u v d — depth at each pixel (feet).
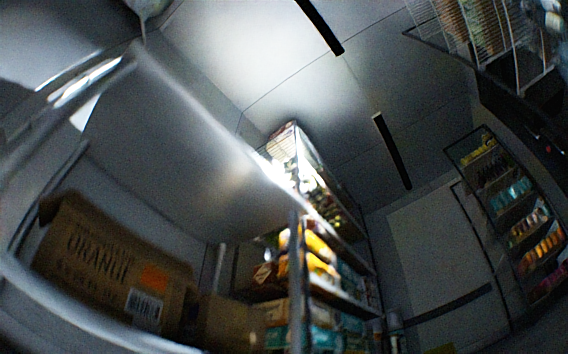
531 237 3.529
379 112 7.101
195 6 5.115
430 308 6.062
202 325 1.569
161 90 2.038
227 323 1.703
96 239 1.286
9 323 0.782
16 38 1.595
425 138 7.718
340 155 8.410
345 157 8.462
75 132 2.492
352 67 6.266
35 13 1.926
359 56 6.020
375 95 6.802
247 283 4.092
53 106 2.232
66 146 2.302
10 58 1.526
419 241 8.007
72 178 2.253
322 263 3.640
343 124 7.568
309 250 3.481
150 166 2.678
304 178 5.192
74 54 2.752
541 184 3.428
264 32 5.703
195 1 5.016
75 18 2.867
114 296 1.188
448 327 5.145
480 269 5.510
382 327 6.254
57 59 2.402
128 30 4.270
